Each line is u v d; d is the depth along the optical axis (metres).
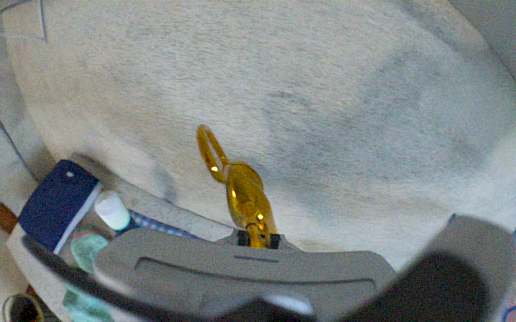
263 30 0.161
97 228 0.370
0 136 0.324
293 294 0.070
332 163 0.252
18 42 0.197
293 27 0.152
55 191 0.347
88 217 0.380
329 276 0.097
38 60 0.242
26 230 0.240
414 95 0.153
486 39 0.062
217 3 0.149
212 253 0.114
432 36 0.103
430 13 0.089
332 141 0.229
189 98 0.241
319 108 0.205
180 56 0.200
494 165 0.140
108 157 0.431
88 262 0.277
